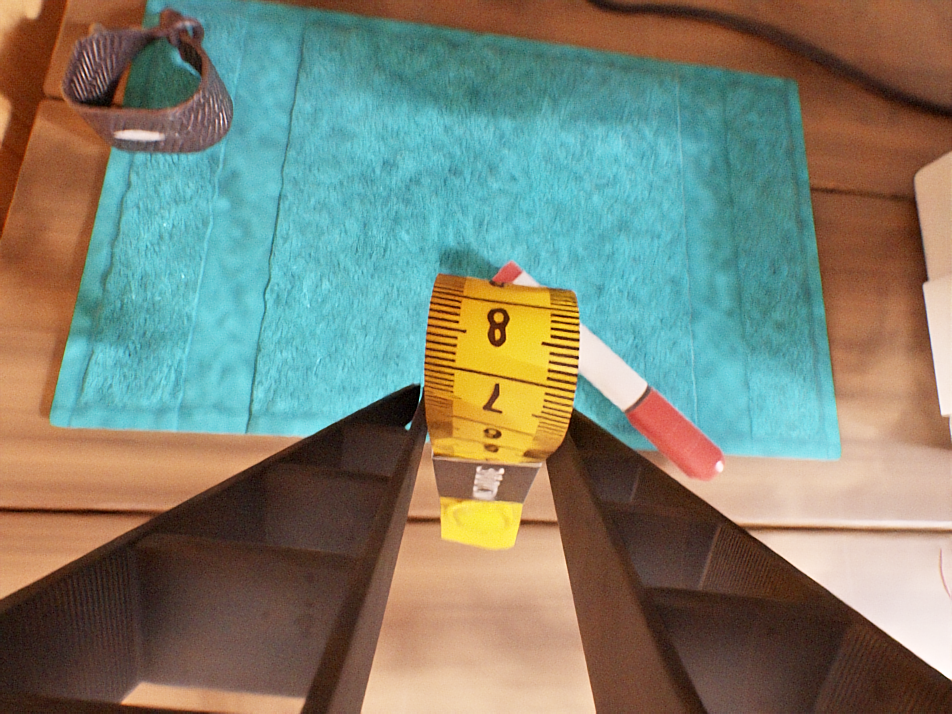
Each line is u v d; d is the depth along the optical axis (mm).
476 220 246
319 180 240
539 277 244
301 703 194
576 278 247
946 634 236
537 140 262
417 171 249
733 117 284
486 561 215
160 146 220
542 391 63
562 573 218
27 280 215
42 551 193
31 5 251
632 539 59
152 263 220
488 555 216
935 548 245
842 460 249
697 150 275
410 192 245
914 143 303
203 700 190
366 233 237
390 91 256
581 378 235
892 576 239
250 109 243
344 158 245
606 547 51
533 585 215
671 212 264
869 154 296
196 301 219
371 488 56
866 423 256
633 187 264
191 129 214
